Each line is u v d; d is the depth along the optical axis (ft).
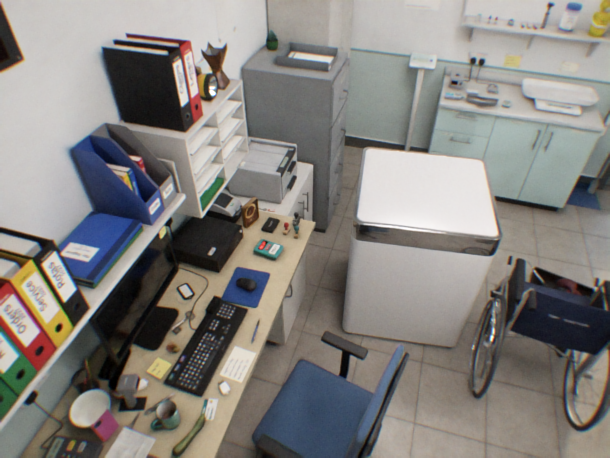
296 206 9.521
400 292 8.225
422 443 7.764
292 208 9.222
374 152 8.806
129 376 5.418
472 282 7.733
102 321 5.296
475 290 7.867
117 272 5.020
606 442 7.771
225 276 7.461
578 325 6.844
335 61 9.584
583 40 10.341
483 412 8.190
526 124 10.924
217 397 5.879
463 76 11.700
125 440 5.425
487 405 8.291
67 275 4.220
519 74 11.897
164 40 5.499
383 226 7.204
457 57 12.083
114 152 5.369
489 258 7.302
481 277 7.628
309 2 9.610
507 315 7.780
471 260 7.384
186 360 6.220
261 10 9.786
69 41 4.853
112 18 5.422
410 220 7.305
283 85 9.256
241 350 6.413
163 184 5.676
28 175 4.687
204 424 5.607
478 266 7.450
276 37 9.863
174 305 6.997
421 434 7.882
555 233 11.869
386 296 8.368
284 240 8.124
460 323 8.551
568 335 7.054
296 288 8.991
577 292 10.074
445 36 11.818
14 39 4.021
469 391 8.499
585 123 10.489
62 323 4.274
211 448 5.388
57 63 4.758
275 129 10.043
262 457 7.422
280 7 9.861
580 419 7.738
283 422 6.513
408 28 11.959
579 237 11.762
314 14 9.749
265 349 9.142
